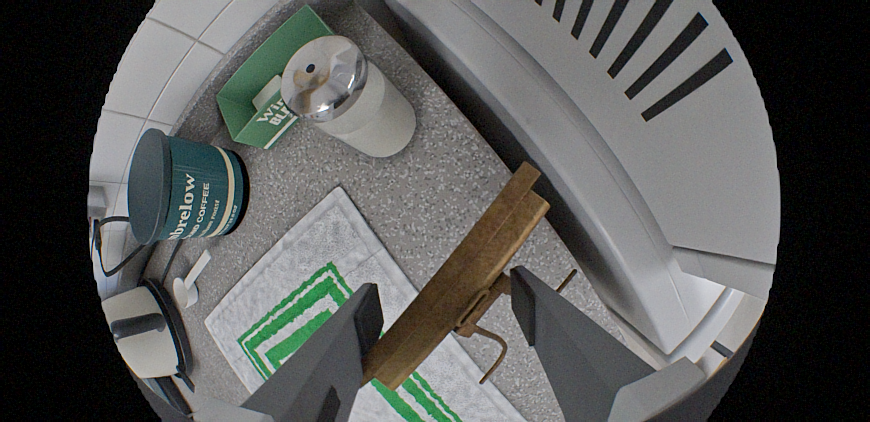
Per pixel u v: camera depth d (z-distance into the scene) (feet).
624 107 0.571
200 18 0.630
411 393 0.925
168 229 0.691
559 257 0.877
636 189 0.809
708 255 0.527
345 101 0.552
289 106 0.558
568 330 0.220
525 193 0.321
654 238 0.795
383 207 0.961
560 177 0.869
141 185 0.637
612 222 0.821
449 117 0.934
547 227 0.885
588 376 0.168
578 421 0.173
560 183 0.914
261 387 0.170
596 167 0.832
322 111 0.549
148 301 0.994
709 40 0.205
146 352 0.792
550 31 0.616
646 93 0.460
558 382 0.231
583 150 0.839
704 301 0.744
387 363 0.327
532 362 0.880
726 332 3.070
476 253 0.317
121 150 0.687
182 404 1.124
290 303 0.997
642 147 0.604
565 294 0.871
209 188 0.828
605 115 0.678
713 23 0.166
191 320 1.119
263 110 0.830
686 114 0.378
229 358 1.057
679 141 0.446
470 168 0.922
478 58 0.890
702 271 0.584
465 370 0.899
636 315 0.961
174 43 0.613
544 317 0.279
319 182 0.998
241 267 1.051
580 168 0.840
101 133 0.463
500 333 0.899
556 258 0.878
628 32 0.382
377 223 0.963
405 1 0.933
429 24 0.919
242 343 1.040
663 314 0.778
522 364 0.885
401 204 0.953
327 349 0.236
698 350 0.744
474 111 1.383
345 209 0.966
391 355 0.310
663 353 0.858
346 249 0.964
